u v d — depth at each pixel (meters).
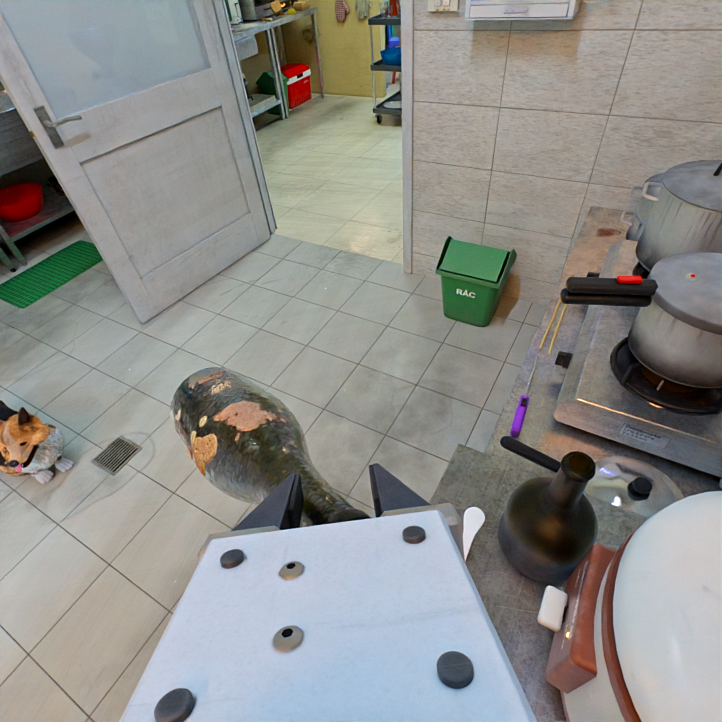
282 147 4.197
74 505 1.692
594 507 0.653
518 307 2.275
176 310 2.517
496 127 1.829
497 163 1.921
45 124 1.741
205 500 1.658
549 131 1.741
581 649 0.397
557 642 0.466
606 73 1.536
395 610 0.090
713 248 0.999
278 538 0.121
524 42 1.596
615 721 0.358
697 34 1.365
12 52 1.592
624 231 1.606
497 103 1.770
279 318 2.383
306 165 3.839
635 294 0.846
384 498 0.160
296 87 4.957
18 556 1.568
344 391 1.977
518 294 2.302
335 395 1.965
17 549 1.587
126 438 1.899
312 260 2.760
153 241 2.322
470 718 0.066
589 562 0.453
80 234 3.292
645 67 1.475
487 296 2.024
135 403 2.038
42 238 3.299
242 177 2.611
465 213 2.153
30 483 1.780
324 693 0.073
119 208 2.117
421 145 2.040
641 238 1.167
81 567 1.520
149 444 1.865
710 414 0.901
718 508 0.387
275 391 2.014
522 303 2.295
